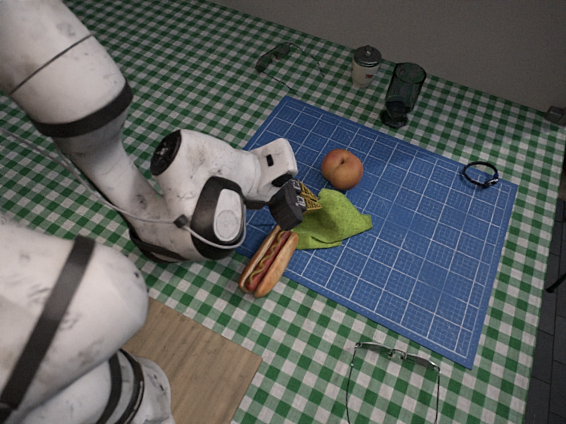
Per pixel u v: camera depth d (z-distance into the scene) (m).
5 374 0.287
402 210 0.836
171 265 0.751
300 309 0.714
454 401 0.640
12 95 0.395
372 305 0.720
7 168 0.861
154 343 0.663
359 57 0.976
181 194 0.503
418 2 0.957
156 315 0.688
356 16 1.056
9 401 0.290
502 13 0.892
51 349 0.299
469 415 0.630
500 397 0.646
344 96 1.026
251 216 0.814
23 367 0.291
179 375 0.637
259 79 1.050
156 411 0.549
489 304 0.732
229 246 0.520
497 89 1.031
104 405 0.426
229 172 0.544
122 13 1.190
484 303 0.730
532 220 0.837
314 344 0.681
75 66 0.390
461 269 0.766
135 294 0.342
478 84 1.044
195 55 1.094
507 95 1.031
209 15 1.200
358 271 0.756
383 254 0.777
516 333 0.704
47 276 0.304
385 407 0.632
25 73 0.375
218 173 0.531
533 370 1.540
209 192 0.508
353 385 0.648
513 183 0.886
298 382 0.647
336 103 1.010
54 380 0.310
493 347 0.689
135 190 0.557
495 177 0.871
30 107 0.399
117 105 0.428
